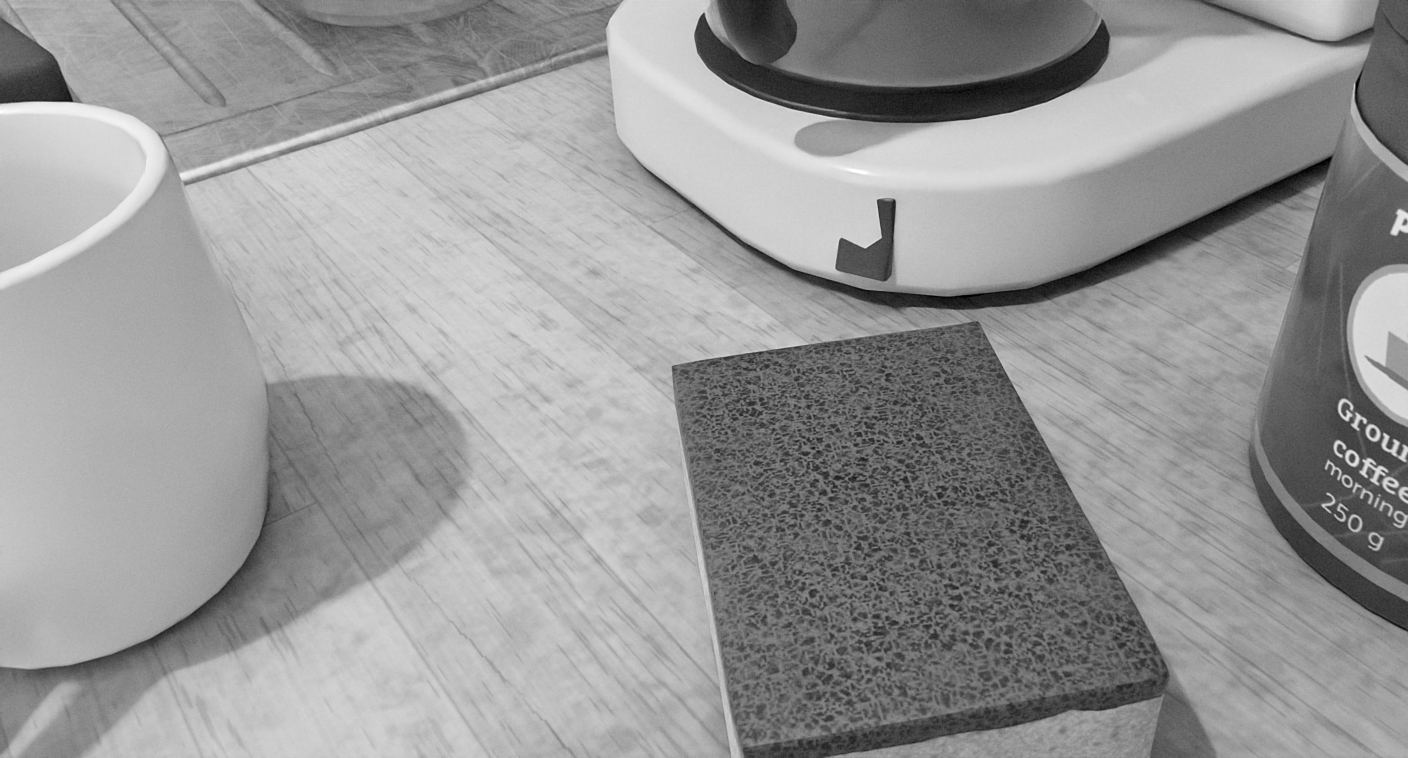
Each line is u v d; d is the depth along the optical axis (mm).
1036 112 324
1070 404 291
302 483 278
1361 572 233
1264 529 256
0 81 402
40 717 228
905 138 315
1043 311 322
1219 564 248
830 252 321
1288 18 355
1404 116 200
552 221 369
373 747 220
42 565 209
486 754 218
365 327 327
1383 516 224
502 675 232
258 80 472
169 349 213
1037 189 301
